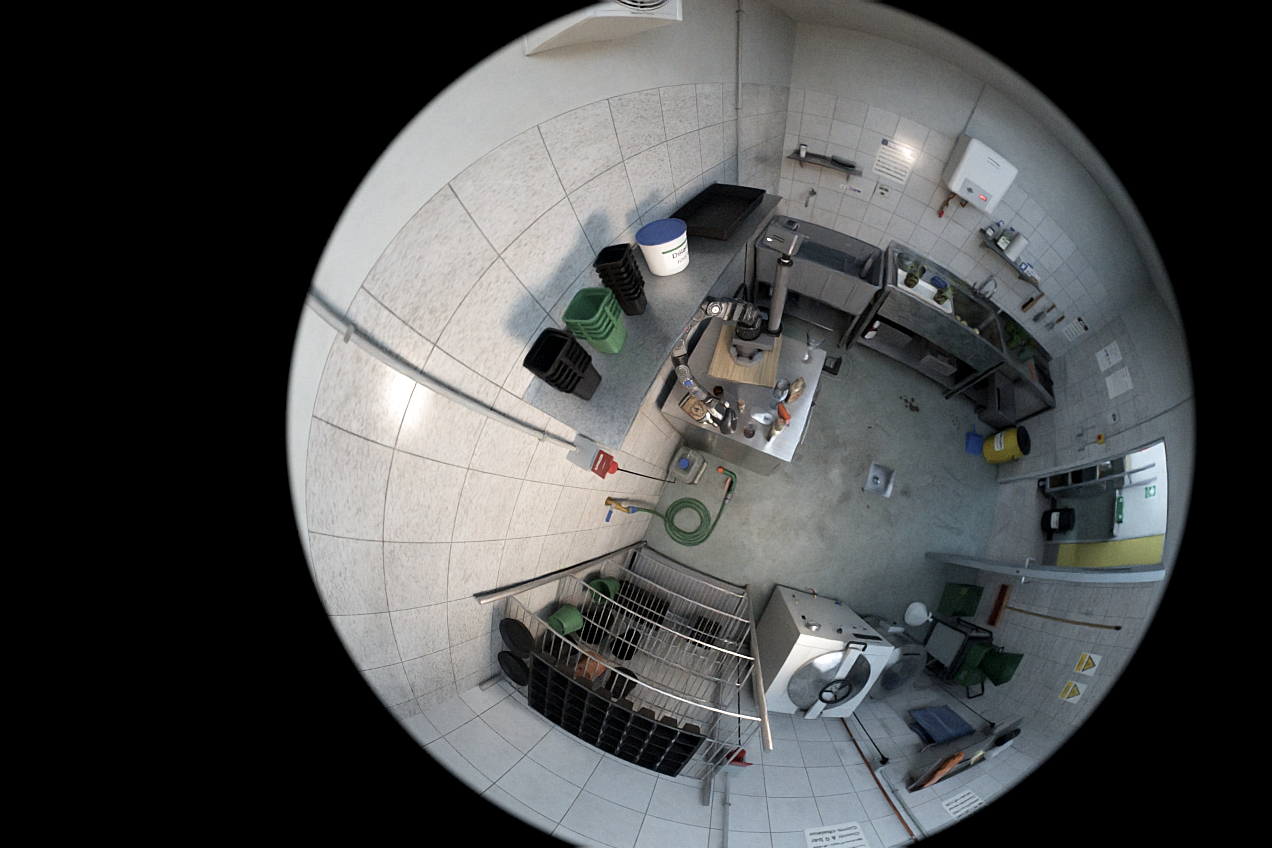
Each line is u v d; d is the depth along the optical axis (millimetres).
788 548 1801
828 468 1970
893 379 2200
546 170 228
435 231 113
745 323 979
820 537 1823
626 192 454
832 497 1908
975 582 1629
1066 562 1148
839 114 696
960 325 1342
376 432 121
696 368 1237
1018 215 627
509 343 388
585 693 373
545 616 716
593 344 495
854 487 1929
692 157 557
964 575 1667
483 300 282
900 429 2065
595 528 1041
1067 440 1063
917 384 2195
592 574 1111
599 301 451
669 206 640
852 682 768
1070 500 1453
